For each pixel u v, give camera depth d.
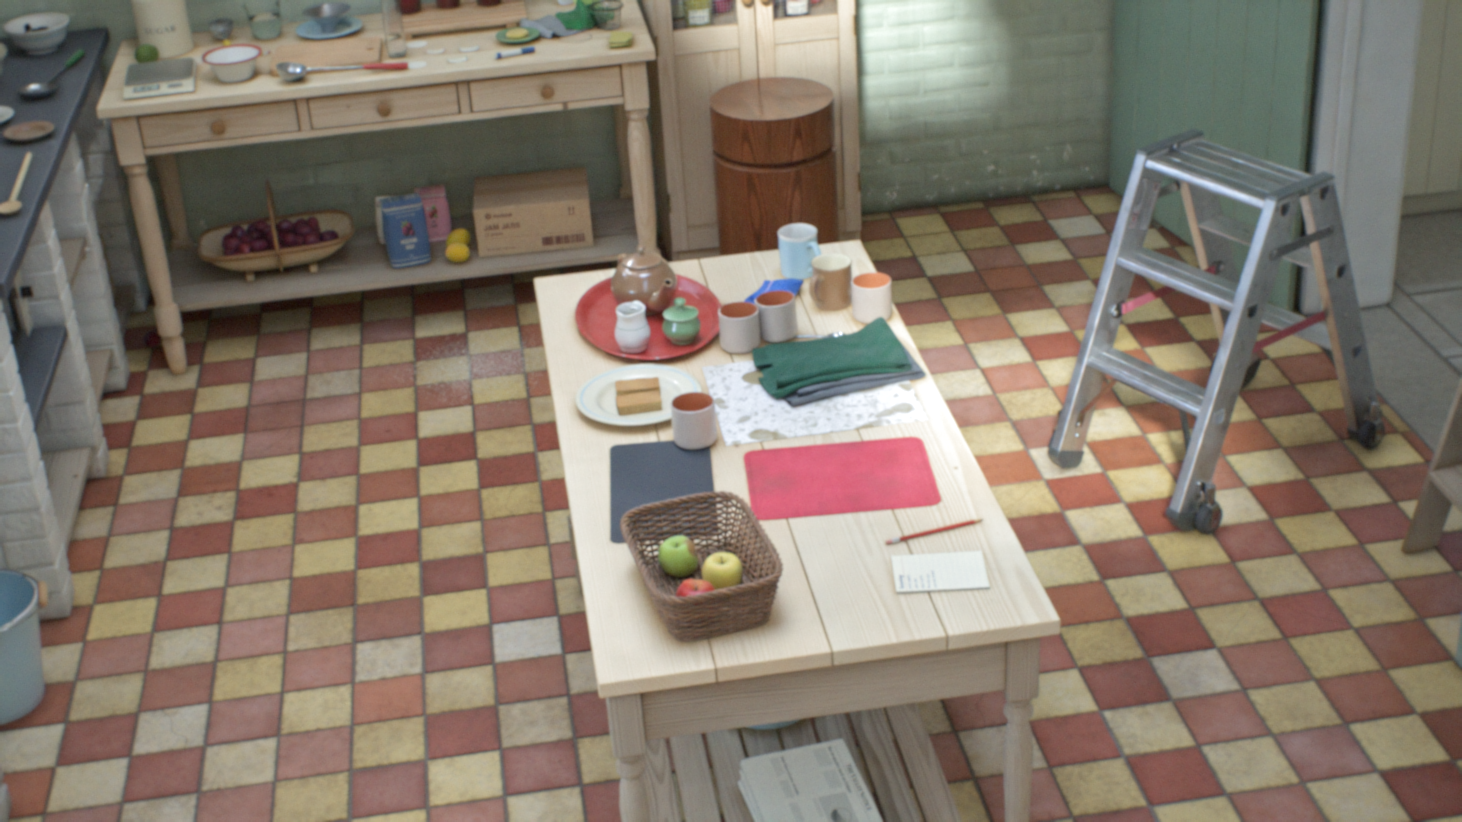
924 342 5.680
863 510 3.400
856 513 3.397
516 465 5.204
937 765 3.761
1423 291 5.778
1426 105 6.048
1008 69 6.356
